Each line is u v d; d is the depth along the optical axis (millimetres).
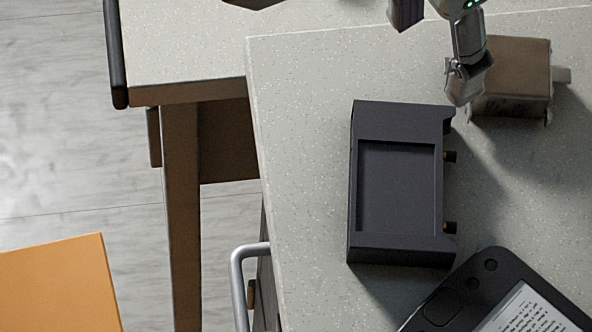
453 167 913
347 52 946
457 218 898
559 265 888
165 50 1066
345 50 946
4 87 2006
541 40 923
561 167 917
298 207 896
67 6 2068
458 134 924
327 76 937
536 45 921
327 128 921
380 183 881
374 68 941
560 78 926
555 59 952
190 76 1057
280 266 878
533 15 966
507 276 872
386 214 873
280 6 1087
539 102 909
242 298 1010
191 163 1209
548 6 1100
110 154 1970
